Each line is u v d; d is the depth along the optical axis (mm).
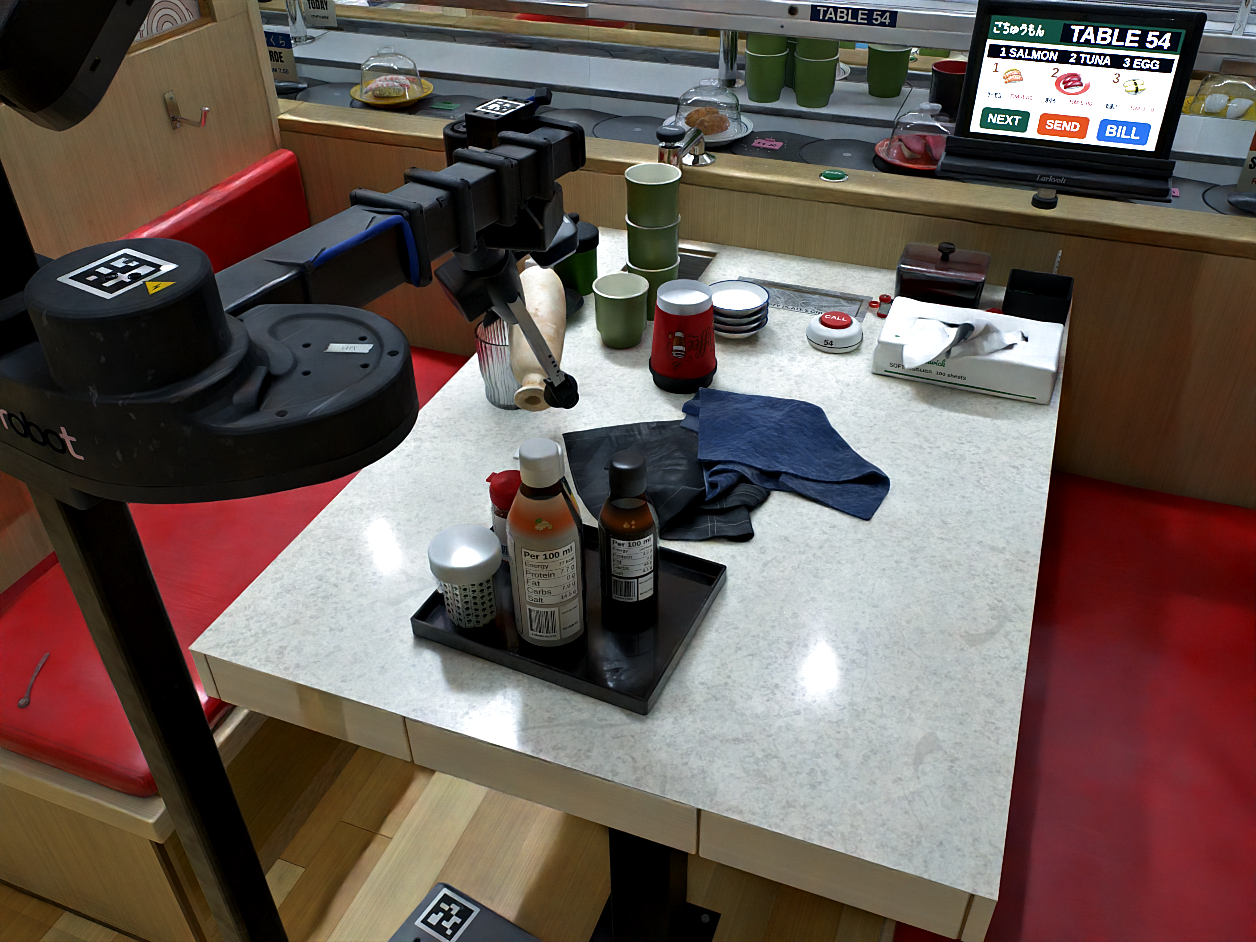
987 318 1390
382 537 1136
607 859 1619
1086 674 1337
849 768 889
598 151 1714
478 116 859
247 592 1070
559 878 1594
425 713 943
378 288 717
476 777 955
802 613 1036
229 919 871
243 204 1764
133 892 1425
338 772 1741
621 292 1458
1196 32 1246
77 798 1285
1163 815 1173
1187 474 1634
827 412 1314
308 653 1002
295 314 613
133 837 1321
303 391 551
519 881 1591
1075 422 1653
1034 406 1318
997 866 815
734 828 860
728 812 857
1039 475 1206
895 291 1512
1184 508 1598
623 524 966
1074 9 1281
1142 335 1540
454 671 982
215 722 1341
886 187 1580
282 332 601
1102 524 1572
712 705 945
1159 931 1069
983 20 1318
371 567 1098
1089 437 1659
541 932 1526
